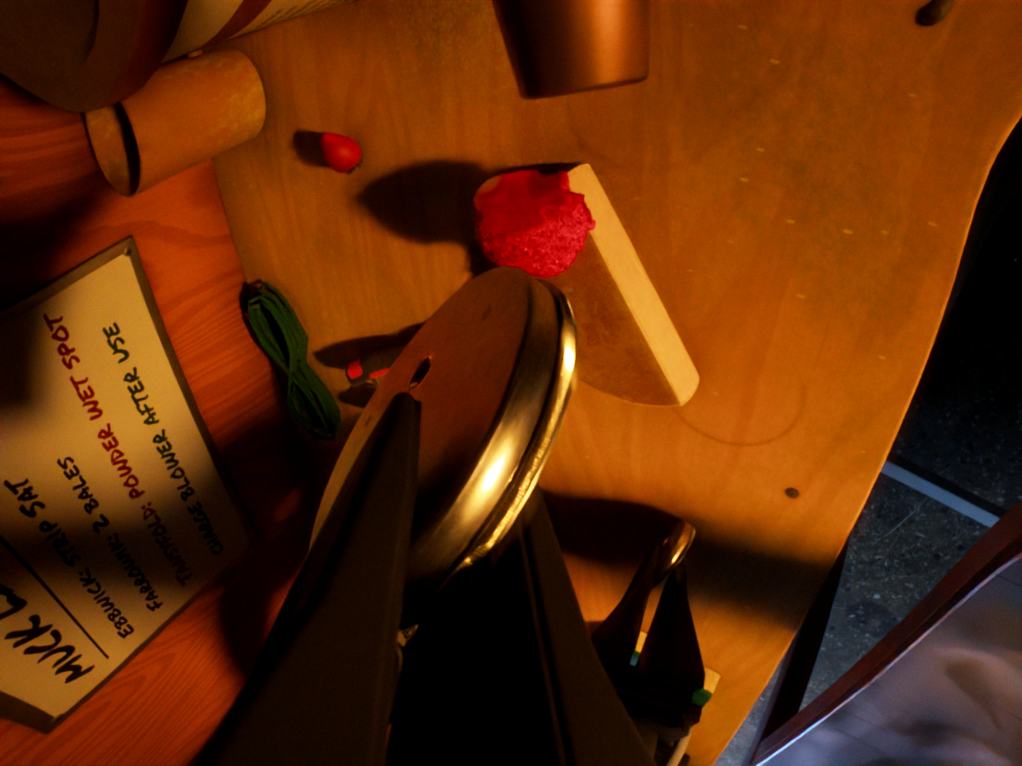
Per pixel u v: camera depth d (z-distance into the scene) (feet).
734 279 0.992
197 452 1.860
